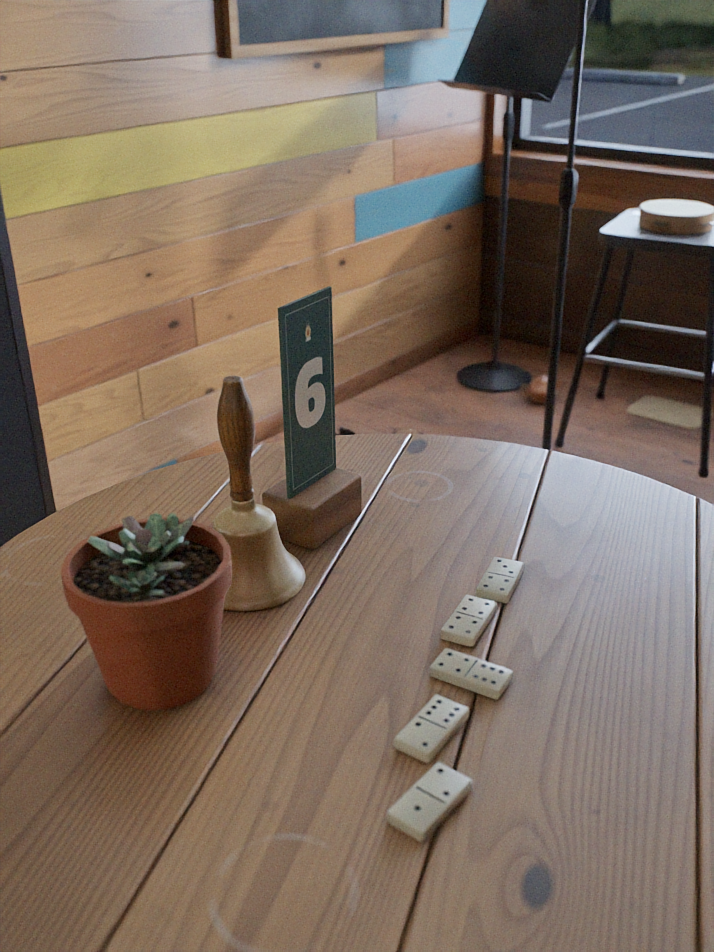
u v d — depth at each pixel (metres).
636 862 0.498
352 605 0.702
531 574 0.735
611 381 3.339
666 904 0.476
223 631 0.675
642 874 0.492
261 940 0.461
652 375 3.385
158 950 0.456
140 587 0.560
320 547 0.772
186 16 2.356
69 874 0.495
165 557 0.610
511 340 3.716
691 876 0.490
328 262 3.017
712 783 0.545
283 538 0.779
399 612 0.693
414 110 3.139
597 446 2.890
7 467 1.840
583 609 0.694
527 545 0.772
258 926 0.467
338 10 2.715
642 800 0.535
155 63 2.324
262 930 0.465
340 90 2.846
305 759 0.566
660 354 3.390
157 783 0.550
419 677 0.630
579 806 0.532
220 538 0.614
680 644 0.657
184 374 2.677
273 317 2.892
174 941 0.461
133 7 2.236
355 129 2.944
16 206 2.147
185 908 0.477
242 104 2.570
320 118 2.813
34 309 2.254
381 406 3.169
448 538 0.782
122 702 0.608
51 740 0.581
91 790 0.546
